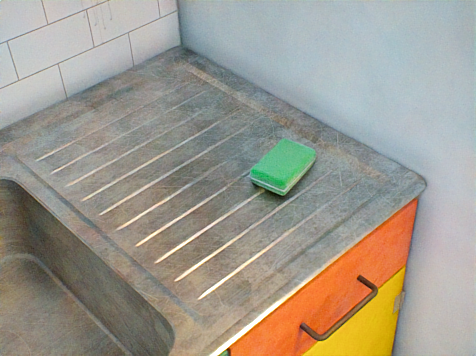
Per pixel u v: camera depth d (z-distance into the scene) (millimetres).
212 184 1074
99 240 983
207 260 954
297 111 1198
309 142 1143
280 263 944
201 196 1054
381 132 1093
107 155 1139
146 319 930
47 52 1189
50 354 1037
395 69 1009
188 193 1060
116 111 1233
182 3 1336
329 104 1154
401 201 1016
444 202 1065
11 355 1039
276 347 982
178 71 1326
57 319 1084
